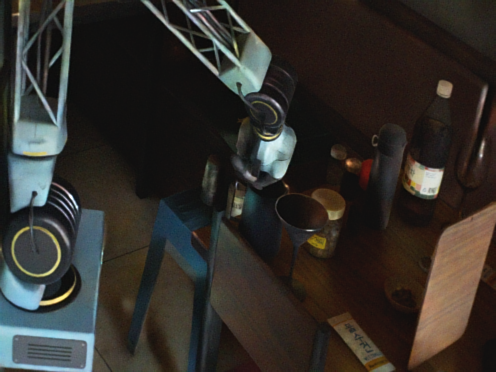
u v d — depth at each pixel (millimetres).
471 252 1699
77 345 1589
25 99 1528
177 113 3207
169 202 2488
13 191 1526
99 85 3649
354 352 1724
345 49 2883
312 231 1723
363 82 2843
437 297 1675
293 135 1678
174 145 3260
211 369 2091
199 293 2395
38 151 1492
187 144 3188
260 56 1496
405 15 2701
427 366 1742
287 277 1874
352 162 2134
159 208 2504
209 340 1918
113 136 3627
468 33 2588
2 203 1758
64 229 1549
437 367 1745
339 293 1874
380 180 2030
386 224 2092
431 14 2686
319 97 3025
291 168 2803
